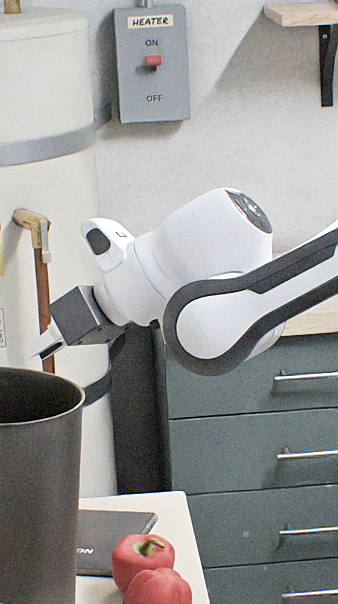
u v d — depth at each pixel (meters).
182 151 3.397
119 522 2.380
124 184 3.406
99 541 2.315
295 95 3.384
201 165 3.407
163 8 3.252
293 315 1.724
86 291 1.866
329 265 1.709
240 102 3.380
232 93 3.374
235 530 3.103
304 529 3.069
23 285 2.948
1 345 2.958
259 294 1.723
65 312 1.864
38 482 1.947
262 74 3.369
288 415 3.054
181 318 1.739
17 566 1.980
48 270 2.971
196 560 2.263
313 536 3.117
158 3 3.319
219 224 1.802
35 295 2.964
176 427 3.045
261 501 3.093
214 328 1.727
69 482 1.985
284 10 3.167
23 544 1.971
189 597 2.032
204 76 3.362
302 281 1.715
